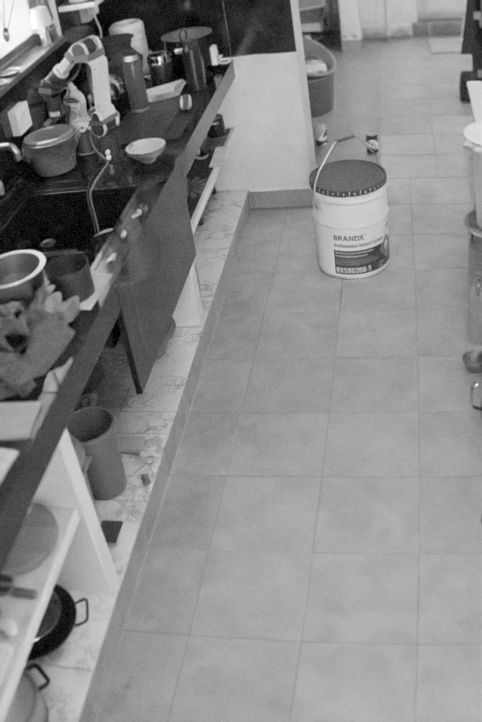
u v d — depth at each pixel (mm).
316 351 3125
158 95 3341
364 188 3283
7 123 2808
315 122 5043
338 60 6073
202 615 2222
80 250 2689
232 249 3710
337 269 3499
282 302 3431
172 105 3287
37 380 1868
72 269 2183
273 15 3563
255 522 2477
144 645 2163
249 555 2375
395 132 4752
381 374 2956
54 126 2884
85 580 2175
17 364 1852
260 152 3987
